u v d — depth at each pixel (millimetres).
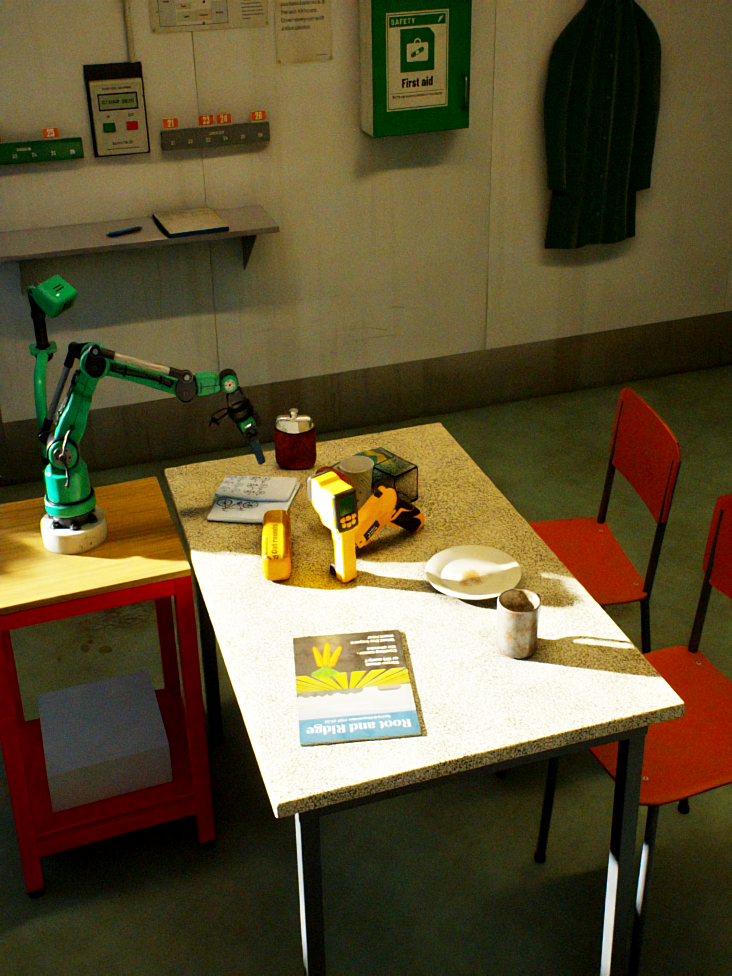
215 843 2813
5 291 4184
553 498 4262
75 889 2705
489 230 4674
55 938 2586
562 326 4956
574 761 3029
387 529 2549
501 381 4967
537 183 4657
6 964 2532
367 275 4587
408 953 2519
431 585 2347
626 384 5152
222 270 4397
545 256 4798
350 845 2793
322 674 2092
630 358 5124
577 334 4994
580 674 2081
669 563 3853
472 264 4709
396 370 4790
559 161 4530
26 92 3949
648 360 5157
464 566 2392
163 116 4113
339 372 4715
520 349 4933
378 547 2483
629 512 4157
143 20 3972
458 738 1939
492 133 4516
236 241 4370
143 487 2811
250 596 2331
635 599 2818
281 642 2191
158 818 2715
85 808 2707
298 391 4690
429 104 4215
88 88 3989
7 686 2446
